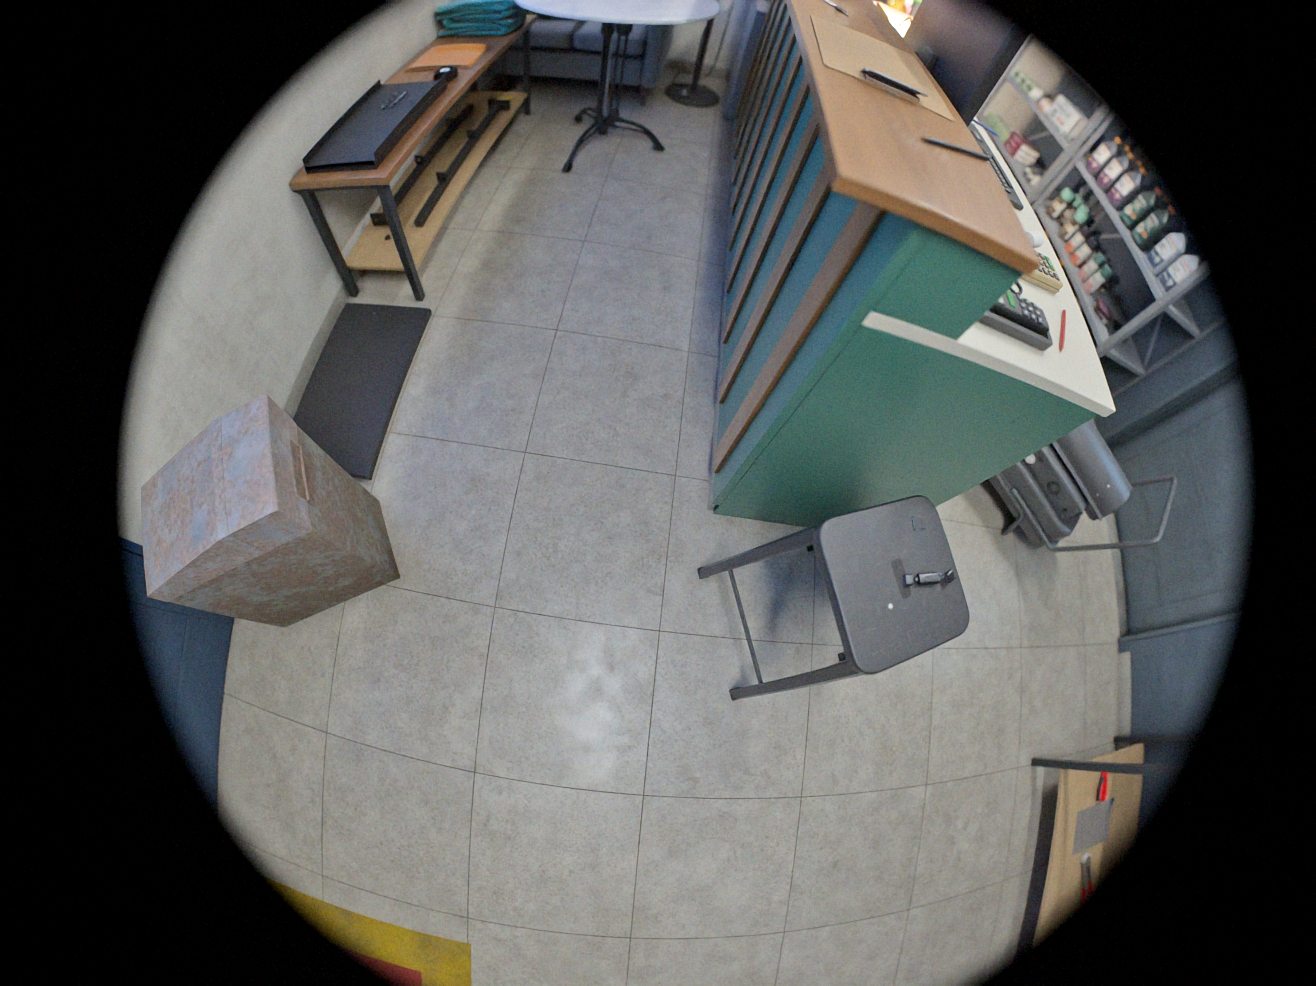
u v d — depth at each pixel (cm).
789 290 89.4
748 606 135.3
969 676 140.4
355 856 89.3
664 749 118.0
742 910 104.6
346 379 130.7
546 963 89.6
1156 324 149.1
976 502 163.9
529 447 138.5
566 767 111.7
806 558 143.4
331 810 92.3
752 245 129.2
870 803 121.2
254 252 88.2
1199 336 123.7
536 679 118.0
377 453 127.2
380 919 83.7
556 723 115.2
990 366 64.8
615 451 143.2
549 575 127.8
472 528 127.6
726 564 116.5
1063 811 112.9
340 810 93.1
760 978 96.6
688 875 106.5
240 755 89.4
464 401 139.3
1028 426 78.2
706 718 122.7
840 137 43.0
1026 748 135.0
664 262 172.3
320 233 113.4
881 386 74.7
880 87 52.7
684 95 218.5
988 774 129.7
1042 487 139.0
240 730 92.0
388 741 103.6
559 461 138.9
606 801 110.4
